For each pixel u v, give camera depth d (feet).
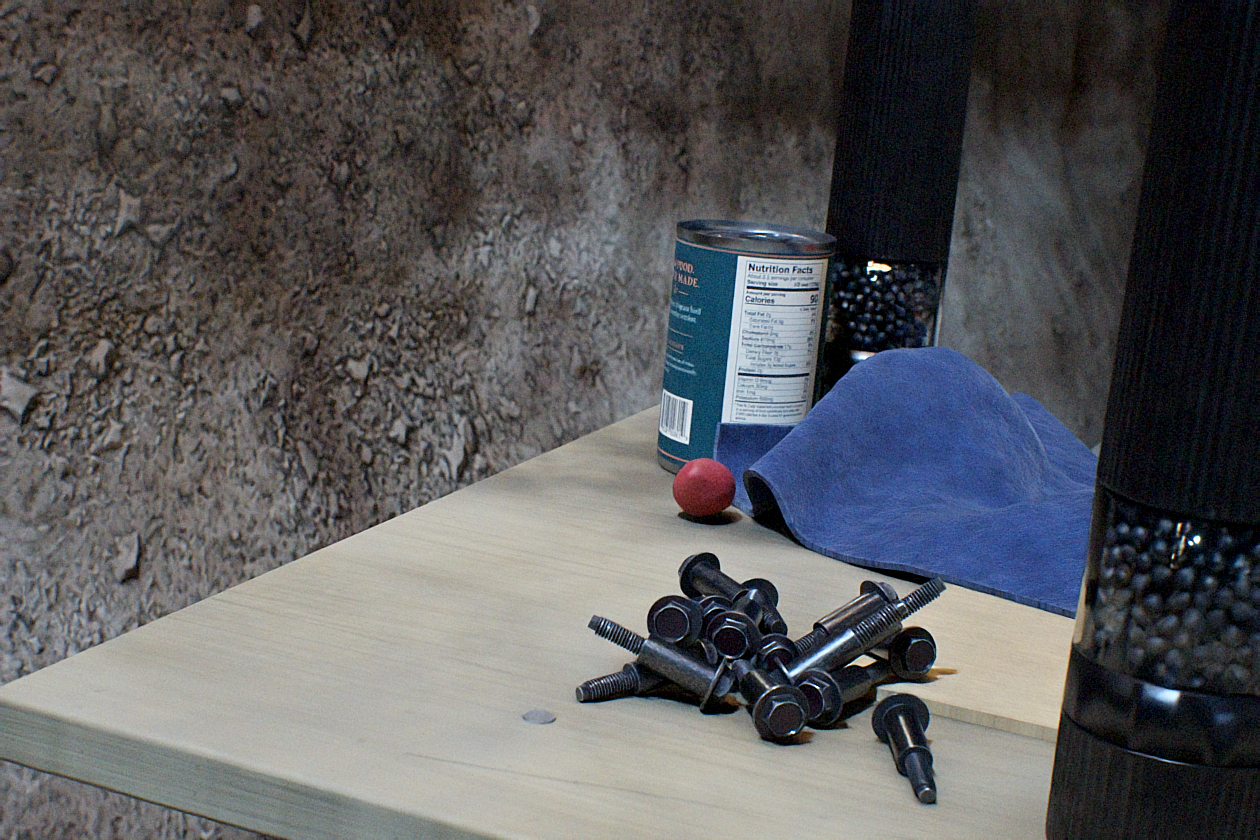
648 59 7.034
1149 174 1.395
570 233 6.496
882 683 1.835
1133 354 1.407
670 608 1.772
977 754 1.715
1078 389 12.805
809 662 1.781
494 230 6.076
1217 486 1.369
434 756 1.606
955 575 2.171
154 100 4.330
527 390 6.044
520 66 6.191
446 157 5.709
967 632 2.010
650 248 7.014
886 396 2.435
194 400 4.517
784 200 8.520
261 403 4.773
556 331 6.337
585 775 1.594
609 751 1.649
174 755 1.589
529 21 6.227
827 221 2.721
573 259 6.467
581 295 6.494
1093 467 2.598
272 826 1.562
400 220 5.421
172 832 4.013
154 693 1.688
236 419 4.670
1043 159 14.139
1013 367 11.727
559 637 1.925
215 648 1.810
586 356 6.445
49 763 1.645
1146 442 1.396
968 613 2.075
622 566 2.180
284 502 4.755
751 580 2.003
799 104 8.879
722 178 7.782
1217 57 1.327
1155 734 1.417
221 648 1.812
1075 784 1.477
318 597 1.981
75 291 4.121
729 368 2.538
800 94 8.829
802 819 1.546
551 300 6.323
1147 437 1.395
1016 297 11.976
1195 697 1.401
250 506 4.628
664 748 1.666
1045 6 14.417
